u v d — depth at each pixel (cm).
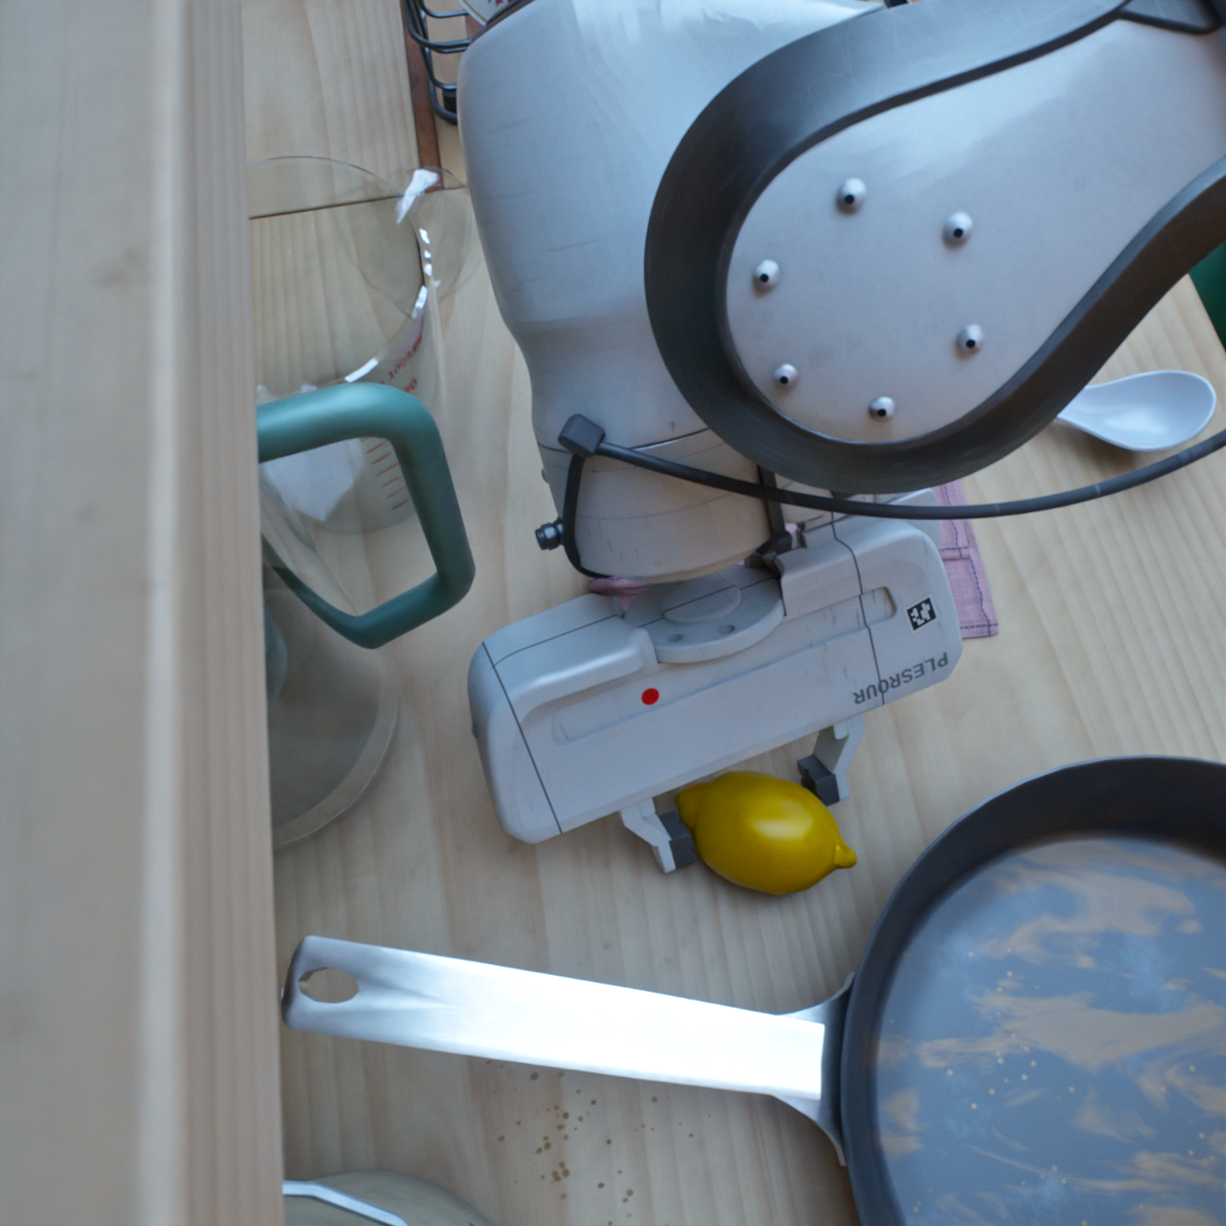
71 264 10.8
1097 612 48.9
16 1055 7.9
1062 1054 41.5
